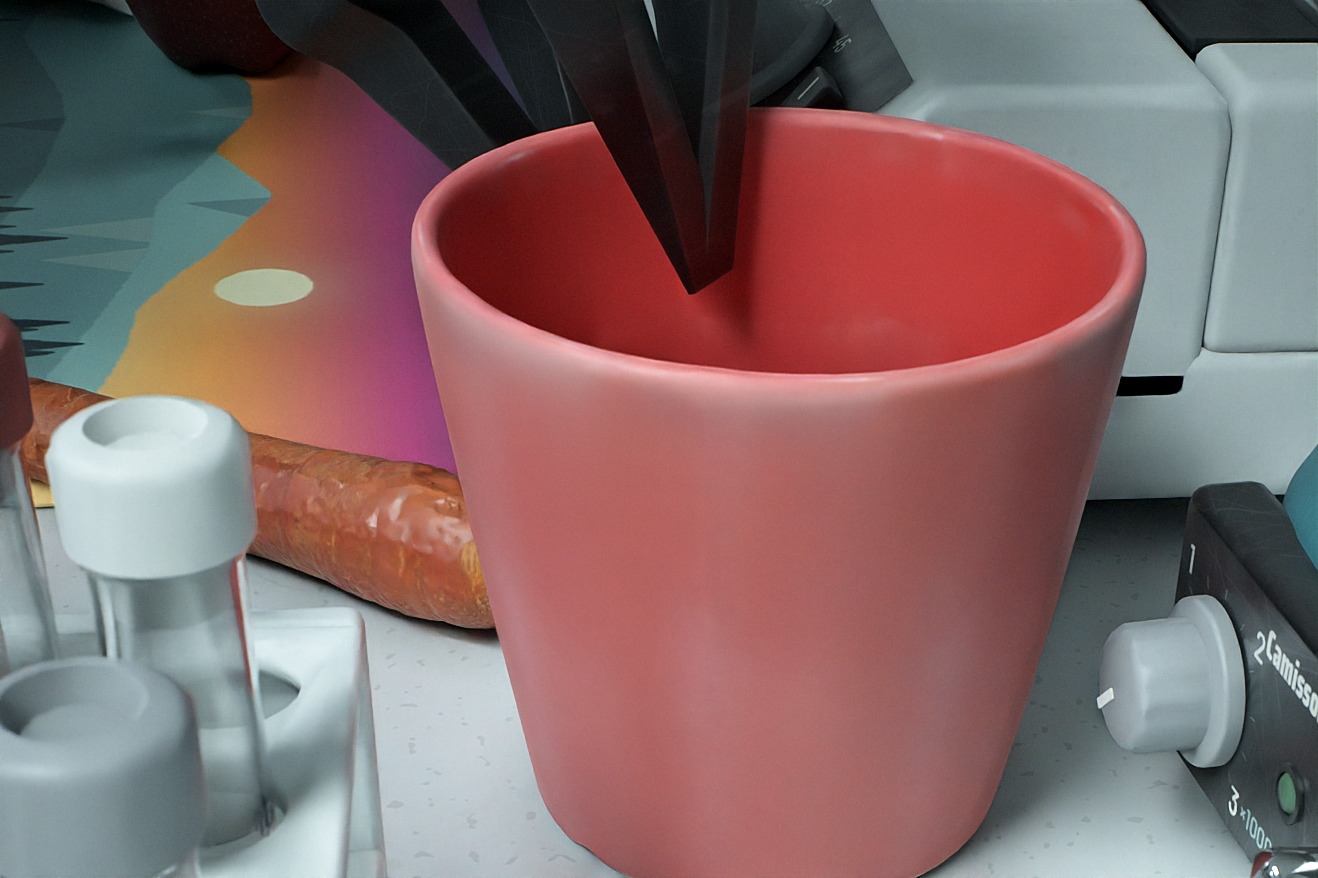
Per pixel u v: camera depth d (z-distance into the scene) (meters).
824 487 0.301
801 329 0.390
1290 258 0.428
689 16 0.360
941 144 0.370
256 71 0.674
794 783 0.339
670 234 0.366
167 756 0.185
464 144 0.375
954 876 0.370
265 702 0.295
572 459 0.308
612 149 0.359
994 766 0.364
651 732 0.336
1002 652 0.341
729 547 0.308
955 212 0.372
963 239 0.373
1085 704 0.414
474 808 0.381
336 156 0.625
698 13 0.358
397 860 0.368
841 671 0.325
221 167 0.615
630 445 0.301
